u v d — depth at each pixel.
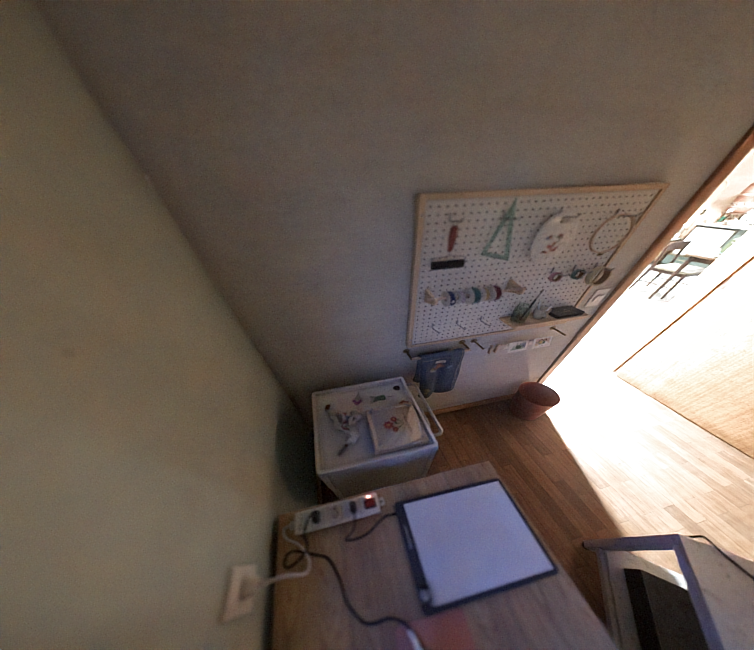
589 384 1.908
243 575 0.462
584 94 0.544
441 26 0.425
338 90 0.453
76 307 0.288
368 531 0.635
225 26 0.375
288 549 0.609
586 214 0.754
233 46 0.391
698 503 1.204
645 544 0.806
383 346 1.035
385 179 0.578
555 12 0.443
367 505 0.663
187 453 0.408
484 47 0.455
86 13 0.342
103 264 0.338
